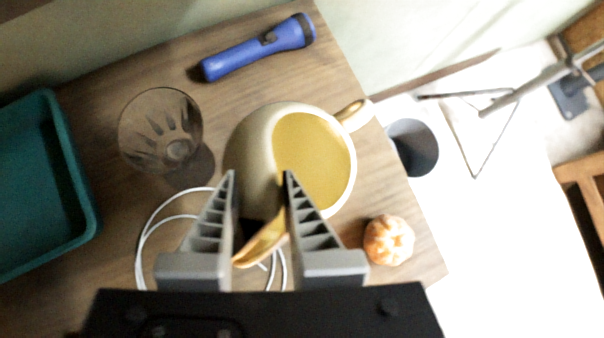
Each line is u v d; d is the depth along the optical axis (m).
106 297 0.099
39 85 0.425
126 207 0.425
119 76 0.465
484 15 0.991
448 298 1.354
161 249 0.420
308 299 0.107
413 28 0.869
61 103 0.443
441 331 0.097
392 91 1.427
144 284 0.405
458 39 1.133
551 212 1.531
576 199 1.563
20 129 0.415
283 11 0.528
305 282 0.118
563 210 1.546
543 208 1.528
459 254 1.408
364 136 0.496
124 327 0.091
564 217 1.537
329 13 0.626
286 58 0.508
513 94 1.184
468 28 1.057
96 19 0.375
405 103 1.541
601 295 1.468
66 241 0.399
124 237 0.415
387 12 0.718
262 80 0.494
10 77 0.377
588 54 0.844
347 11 0.645
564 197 1.565
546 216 1.520
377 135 0.499
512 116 1.217
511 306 1.384
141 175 0.438
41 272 0.385
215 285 0.115
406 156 1.469
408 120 1.289
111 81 0.461
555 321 1.396
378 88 1.325
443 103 1.573
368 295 0.109
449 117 1.560
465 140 1.544
